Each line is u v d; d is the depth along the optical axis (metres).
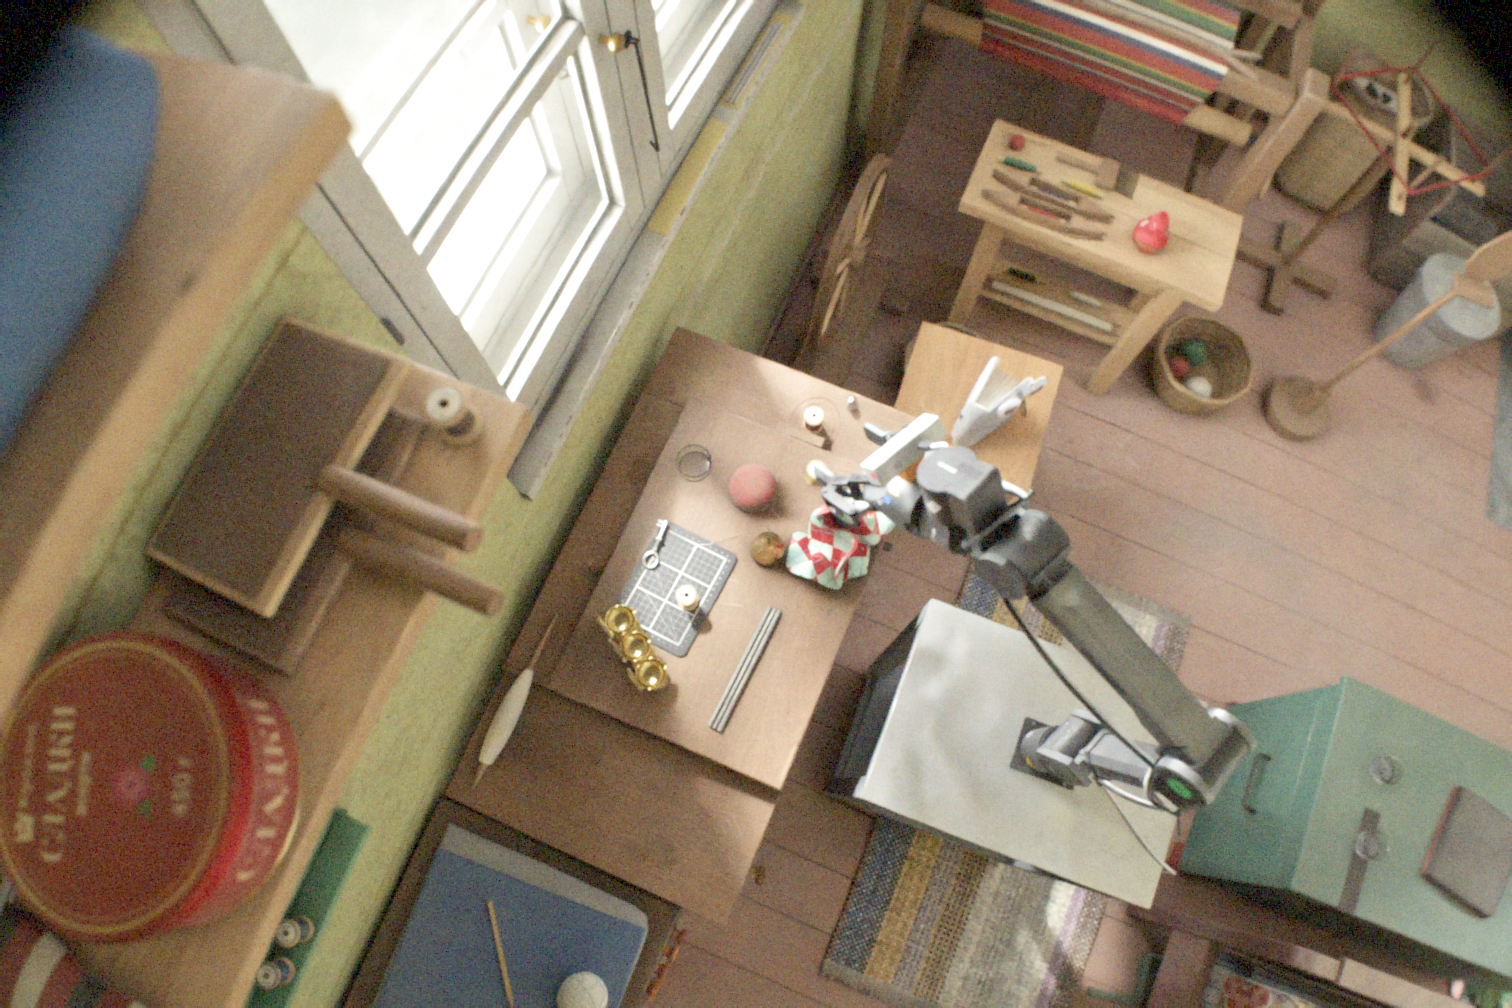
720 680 1.157
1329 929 1.681
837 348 2.057
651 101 1.016
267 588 0.499
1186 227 1.631
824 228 2.188
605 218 1.078
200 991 0.469
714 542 1.200
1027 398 1.614
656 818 1.150
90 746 0.433
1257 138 1.644
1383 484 2.049
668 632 1.170
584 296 1.082
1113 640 0.732
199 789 0.427
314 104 0.283
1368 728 1.407
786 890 1.829
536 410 1.086
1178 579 1.990
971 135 2.305
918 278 2.189
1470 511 2.031
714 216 1.353
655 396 1.281
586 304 1.098
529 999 1.115
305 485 0.513
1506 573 1.990
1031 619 1.968
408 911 1.160
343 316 0.616
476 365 0.895
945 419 1.604
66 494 0.248
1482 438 2.083
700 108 1.174
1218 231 1.630
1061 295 1.985
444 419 0.517
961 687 1.184
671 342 1.302
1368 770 1.389
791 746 1.135
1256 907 1.809
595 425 1.231
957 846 1.843
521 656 1.186
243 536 0.506
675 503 1.219
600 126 0.944
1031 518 0.739
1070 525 2.024
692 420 1.250
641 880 1.131
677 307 1.368
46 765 0.430
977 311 2.165
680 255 1.278
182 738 0.434
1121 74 1.568
